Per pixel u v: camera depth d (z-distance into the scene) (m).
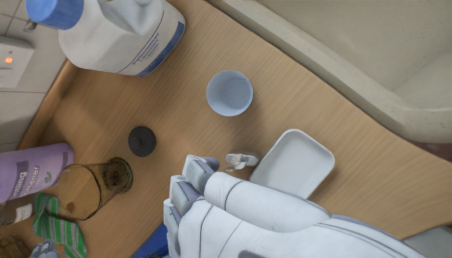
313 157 0.408
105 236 0.597
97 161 0.608
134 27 0.411
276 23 0.449
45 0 0.297
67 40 0.364
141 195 0.554
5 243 0.690
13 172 0.498
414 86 0.465
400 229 0.360
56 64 0.576
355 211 0.380
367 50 0.563
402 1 0.538
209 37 0.488
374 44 0.557
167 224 0.191
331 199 0.396
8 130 0.601
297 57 0.442
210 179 0.150
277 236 0.118
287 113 0.428
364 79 0.392
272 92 0.439
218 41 0.480
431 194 0.348
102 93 0.602
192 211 0.152
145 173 0.550
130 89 0.567
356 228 0.104
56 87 0.613
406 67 0.533
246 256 0.121
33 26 0.473
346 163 0.388
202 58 0.494
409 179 0.354
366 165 0.375
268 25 0.455
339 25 0.590
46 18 0.296
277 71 0.436
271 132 0.439
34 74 0.550
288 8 0.642
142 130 0.538
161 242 0.528
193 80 0.502
